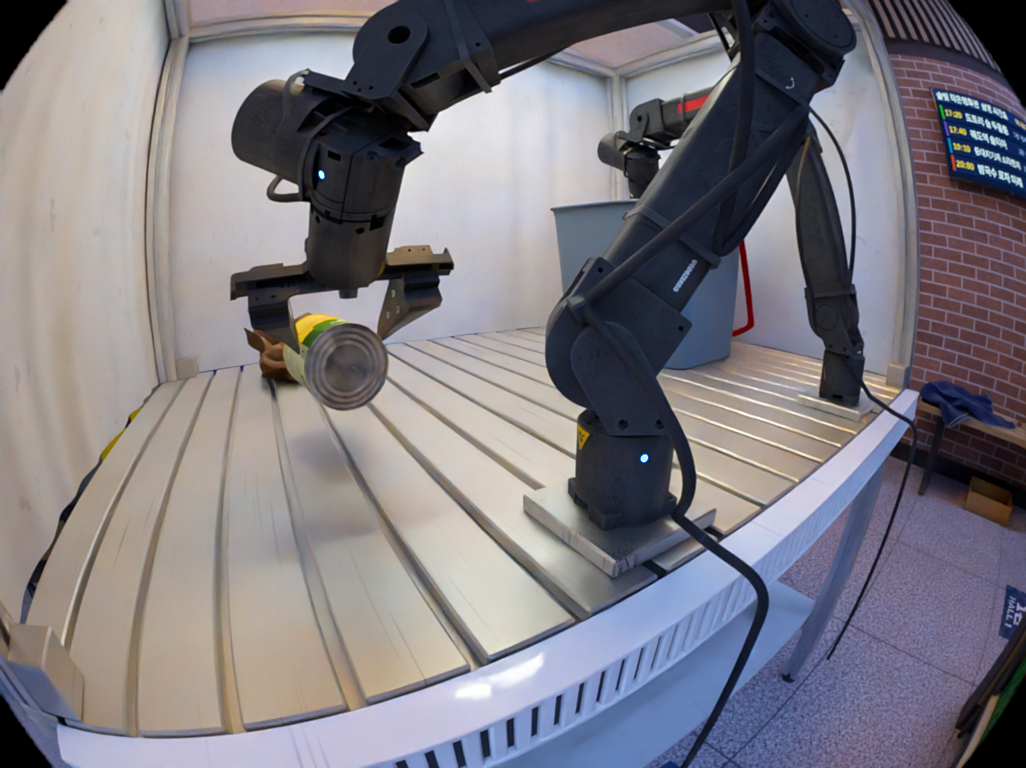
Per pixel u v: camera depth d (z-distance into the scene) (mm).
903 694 592
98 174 334
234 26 548
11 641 65
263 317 284
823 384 487
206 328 750
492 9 184
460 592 224
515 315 1100
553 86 990
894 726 511
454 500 344
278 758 116
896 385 567
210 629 175
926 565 1031
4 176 110
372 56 187
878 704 610
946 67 857
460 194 950
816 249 457
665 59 873
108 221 414
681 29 750
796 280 789
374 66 189
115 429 422
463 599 219
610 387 223
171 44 487
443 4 181
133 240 536
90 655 124
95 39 173
